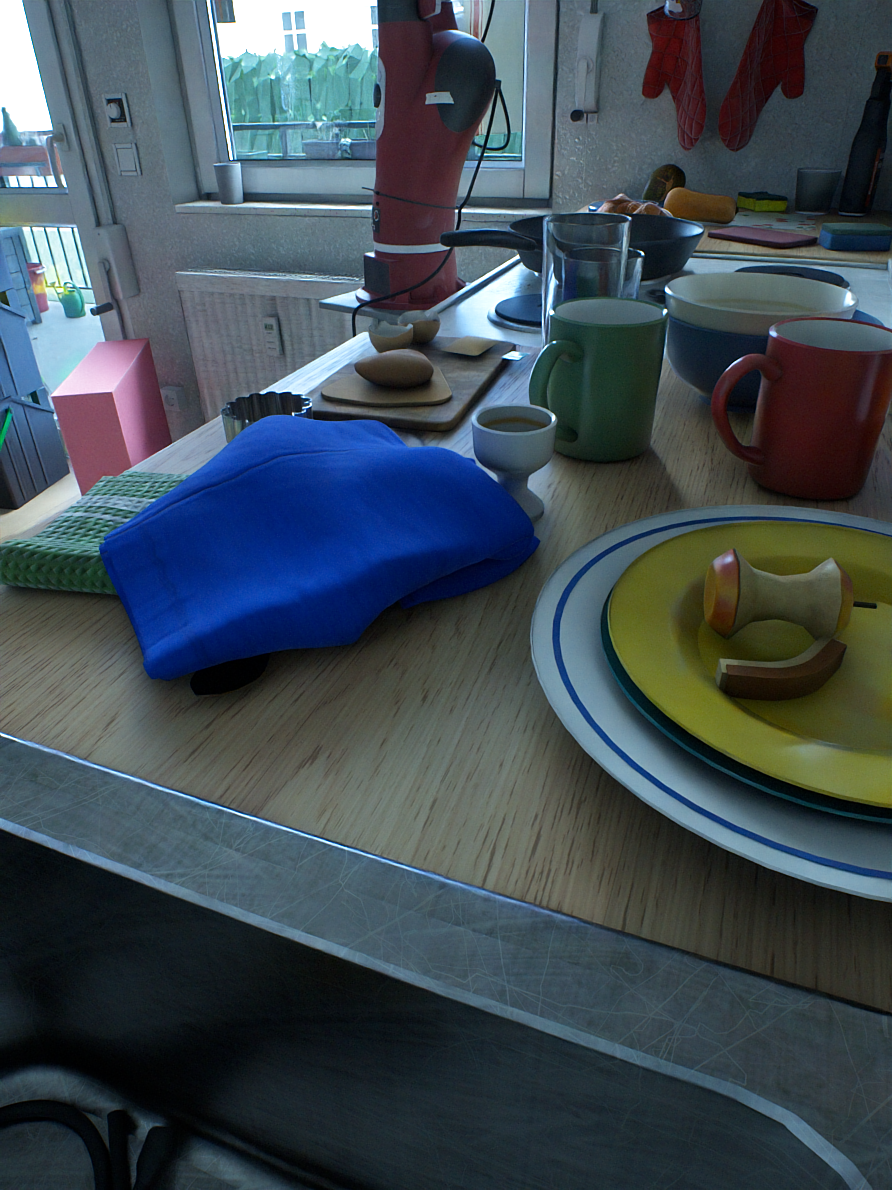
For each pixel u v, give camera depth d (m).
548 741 0.317
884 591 0.368
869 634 0.346
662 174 1.578
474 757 0.311
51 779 0.301
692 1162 0.224
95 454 2.022
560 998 0.225
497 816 0.286
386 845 0.276
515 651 0.368
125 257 2.274
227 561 0.388
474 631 0.382
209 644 0.341
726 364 0.573
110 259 2.233
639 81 1.616
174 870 0.265
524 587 0.413
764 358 0.461
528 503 0.472
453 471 0.426
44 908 0.303
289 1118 0.314
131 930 0.284
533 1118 0.244
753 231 1.298
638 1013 0.221
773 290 0.651
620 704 0.309
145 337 2.443
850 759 0.272
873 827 0.257
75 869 0.277
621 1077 0.216
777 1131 0.200
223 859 0.269
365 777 0.303
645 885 0.260
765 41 1.480
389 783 0.300
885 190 1.561
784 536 0.398
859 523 0.421
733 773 0.268
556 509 0.487
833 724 0.300
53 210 2.292
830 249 1.198
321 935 0.244
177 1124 0.356
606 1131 0.233
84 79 2.043
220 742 0.321
